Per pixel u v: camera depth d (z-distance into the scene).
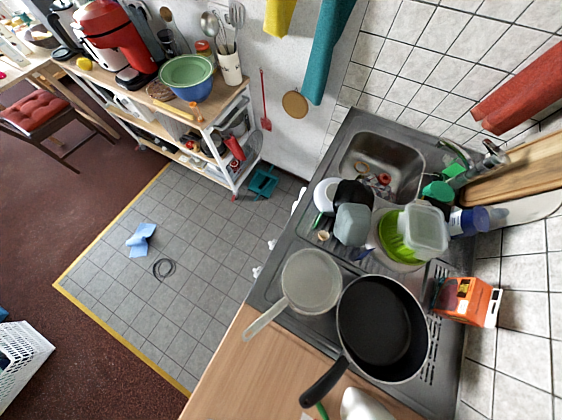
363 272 0.582
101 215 1.590
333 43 0.659
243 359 0.495
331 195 0.633
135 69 0.979
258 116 1.288
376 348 0.487
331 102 0.928
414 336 0.487
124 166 1.796
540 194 0.497
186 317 1.290
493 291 0.455
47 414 1.082
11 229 1.533
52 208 1.612
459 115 0.709
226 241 1.509
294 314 0.537
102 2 0.765
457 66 0.601
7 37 1.193
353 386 0.474
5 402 1.097
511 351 0.413
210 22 0.750
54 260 1.436
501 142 0.713
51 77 1.354
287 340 0.513
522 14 0.464
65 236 1.513
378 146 0.872
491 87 0.601
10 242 1.489
